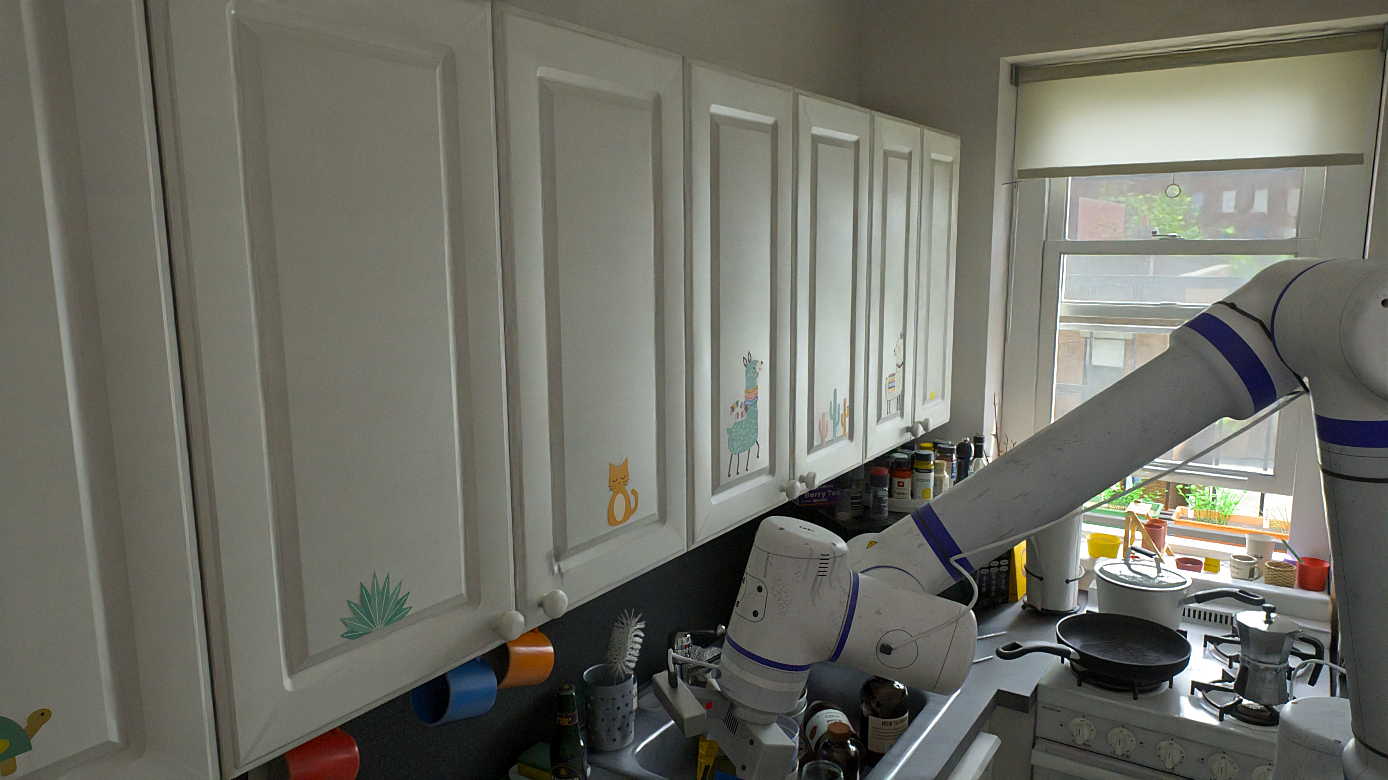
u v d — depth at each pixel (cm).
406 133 94.7
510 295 109.5
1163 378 104.4
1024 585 242.7
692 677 192.6
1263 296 101.4
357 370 92.2
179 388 78.1
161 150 75.7
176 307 77.8
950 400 259.7
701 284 143.0
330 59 86.8
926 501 225.4
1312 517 230.3
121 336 73.6
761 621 96.7
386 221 93.6
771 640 96.4
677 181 135.3
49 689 71.4
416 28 94.6
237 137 80.2
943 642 95.5
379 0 90.7
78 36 69.3
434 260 99.1
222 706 83.8
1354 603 94.3
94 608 73.7
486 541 109.1
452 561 104.9
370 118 91.0
